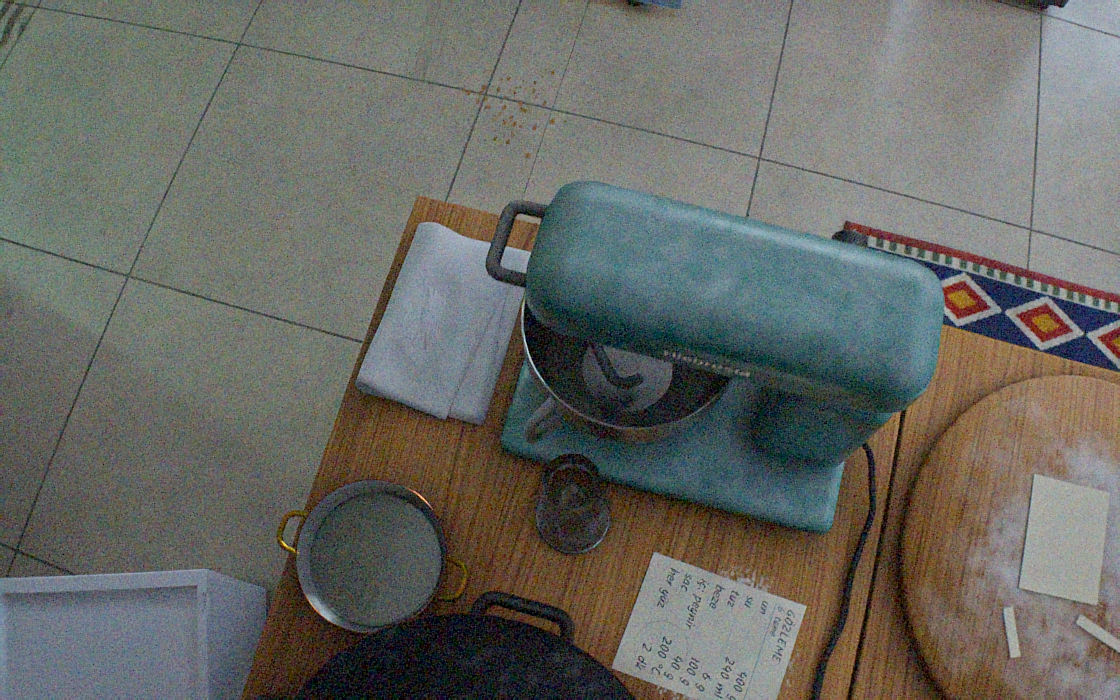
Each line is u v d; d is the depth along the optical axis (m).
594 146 2.038
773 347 0.693
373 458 0.988
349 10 2.188
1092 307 1.877
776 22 2.153
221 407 1.841
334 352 1.879
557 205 0.737
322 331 1.897
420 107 2.083
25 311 1.924
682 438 0.955
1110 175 1.999
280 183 2.021
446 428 0.999
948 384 1.006
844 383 0.697
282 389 1.853
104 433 1.824
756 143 2.035
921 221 1.962
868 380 0.688
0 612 1.410
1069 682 0.870
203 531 1.751
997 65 2.108
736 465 0.944
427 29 2.161
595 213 0.725
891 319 0.689
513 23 2.162
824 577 0.935
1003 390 0.985
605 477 0.951
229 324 1.905
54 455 1.808
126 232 1.987
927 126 2.047
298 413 1.835
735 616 0.922
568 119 2.064
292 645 0.919
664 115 2.064
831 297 0.697
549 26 2.157
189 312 1.916
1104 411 0.973
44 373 1.872
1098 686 0.867
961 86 2.086
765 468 0.942
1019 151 2.022
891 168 2.009
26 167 2.056
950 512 0.937
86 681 1.383
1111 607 0.896
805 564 0.940
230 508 1.767
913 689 0.891
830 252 0.714
